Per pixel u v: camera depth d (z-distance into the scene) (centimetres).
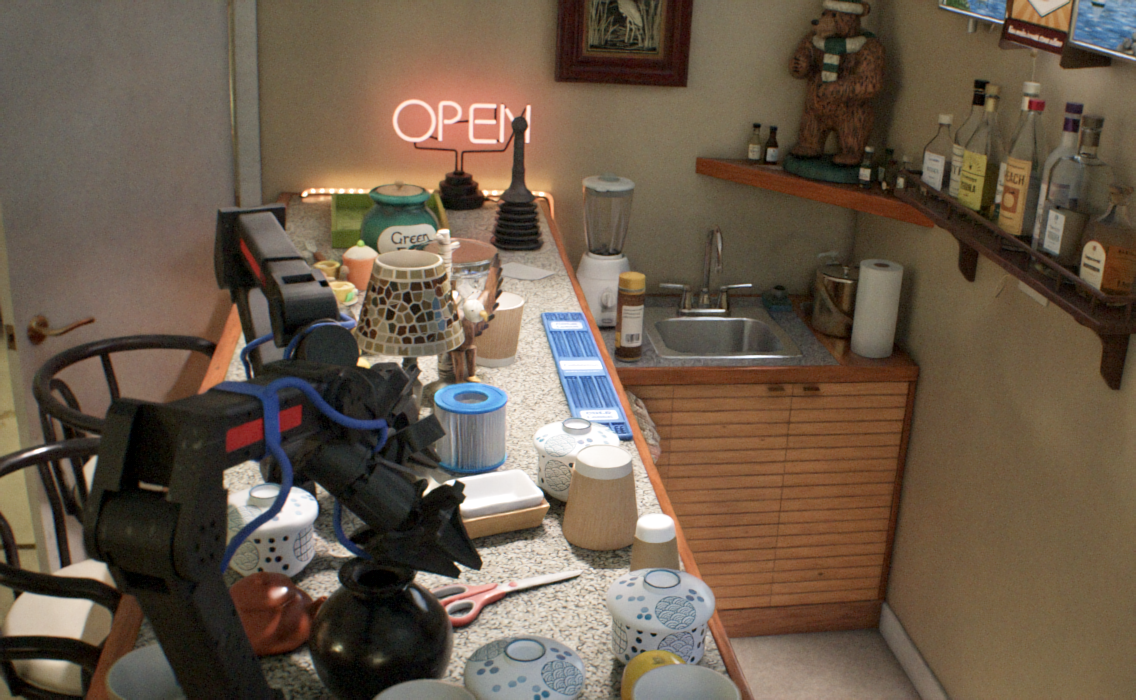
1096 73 231.5
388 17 307.0
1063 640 247.5
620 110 331.5
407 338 155.3
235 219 153.8
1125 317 206.8
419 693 111.6
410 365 148.1
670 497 313.6
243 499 143.2
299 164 314.8
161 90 276.5
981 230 258.8
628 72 321.6
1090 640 237.3
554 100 325.9
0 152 230.6
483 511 157.6
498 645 121.5
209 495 83.6
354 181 320.2
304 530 143.9
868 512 330.7
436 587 147.3
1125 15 204.2
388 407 117.1
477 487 164.4
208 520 83.8
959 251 283.1
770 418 312.5
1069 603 245.1
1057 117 246.5
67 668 164.4
